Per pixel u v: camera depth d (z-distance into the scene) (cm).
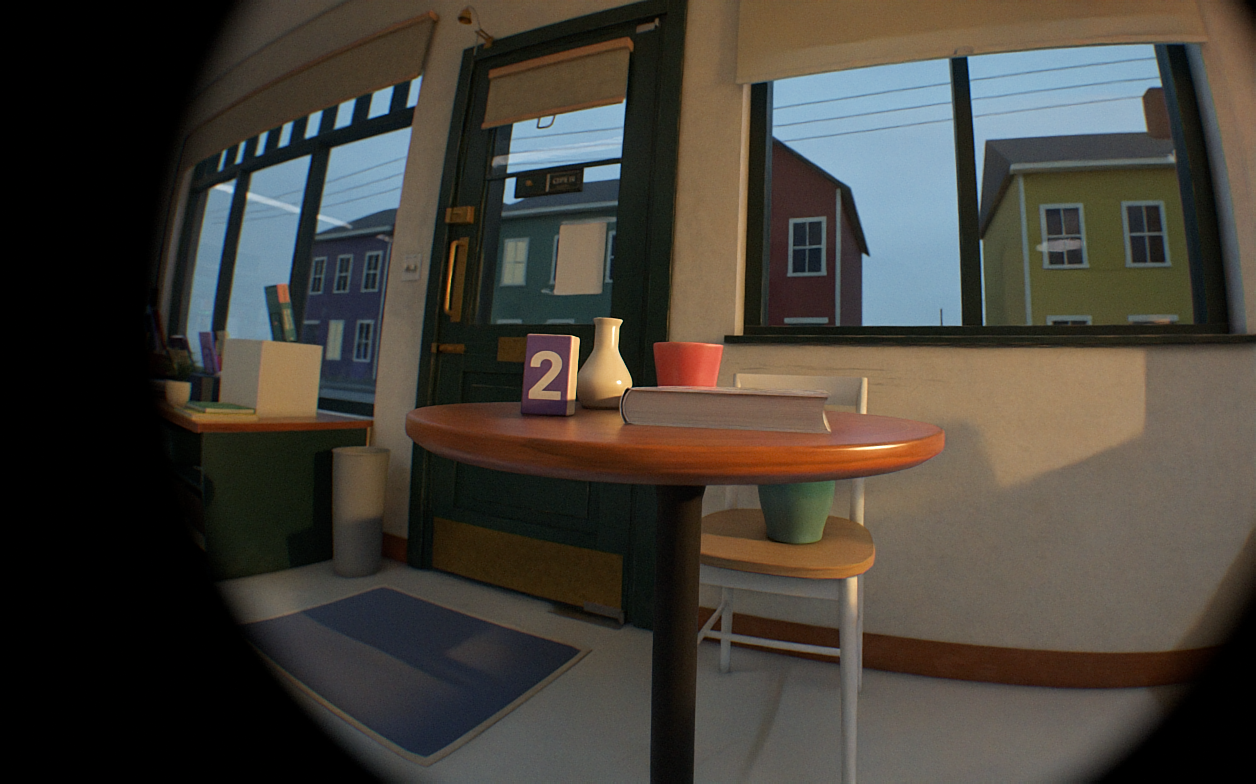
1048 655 119.9
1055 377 130.5
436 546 185.4
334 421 188.5
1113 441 123.7
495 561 176.0
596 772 89.4
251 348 180.0
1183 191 137.6
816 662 137.1
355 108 254.6
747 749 99.5
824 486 104.1
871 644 134.0
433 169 213.6
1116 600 117.5
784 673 131.1
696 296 165.9
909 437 43.5
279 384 183.6
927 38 152.3
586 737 100.2
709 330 162.8
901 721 109.0
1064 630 120.3
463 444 36.5
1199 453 116.4
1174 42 128.5
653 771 55.4
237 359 182.4
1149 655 111.7
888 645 132.7
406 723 94.5
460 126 209.9
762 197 172.8
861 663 122.3
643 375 167.8
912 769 92.0
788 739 103.1
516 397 183.2
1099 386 126.7
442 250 202.4
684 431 42.7
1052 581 123.3
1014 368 134.0
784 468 34.9
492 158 206.7
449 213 202.2
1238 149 121.8
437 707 102.8
